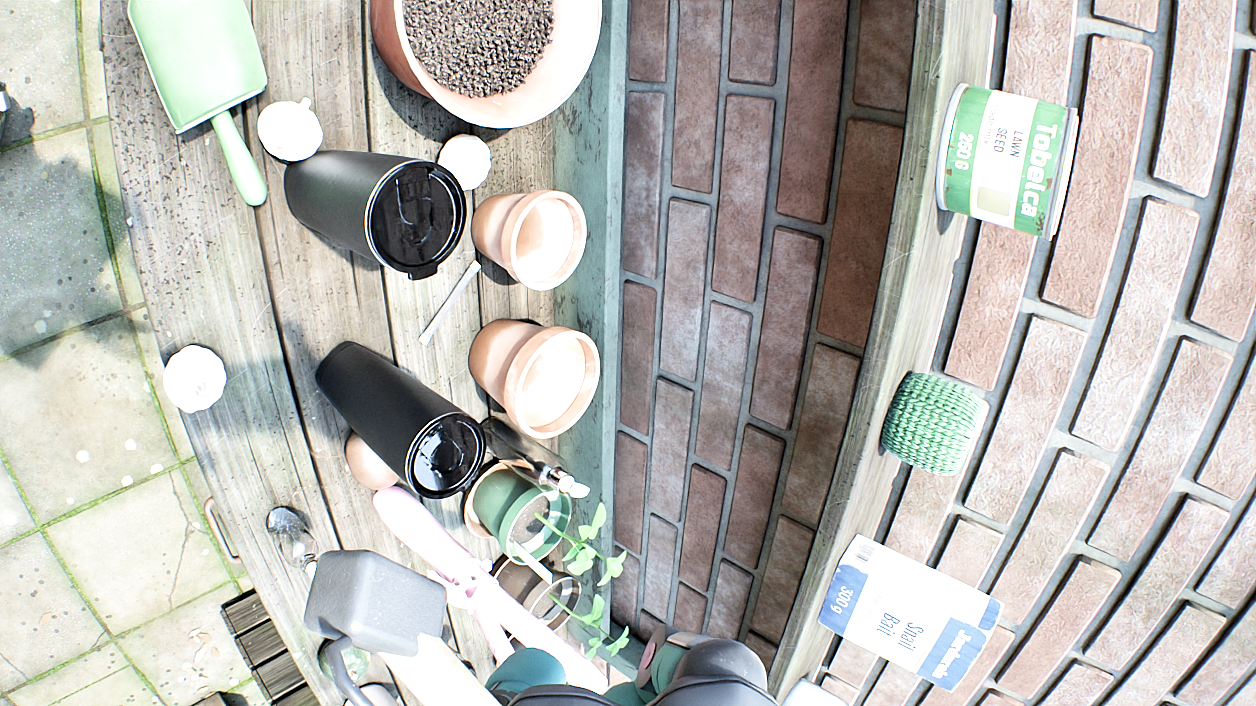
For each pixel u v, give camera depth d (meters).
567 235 0.677
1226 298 0.336
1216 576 0.383
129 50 0.332
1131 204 0.382
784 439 0.727
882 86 0.498
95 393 0.976
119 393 1.021
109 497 1.044
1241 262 0.318
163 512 1.167
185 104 0.377
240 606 1.345
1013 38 0.399
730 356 0.738
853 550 0.534
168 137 0.387
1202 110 0.305
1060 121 0.295
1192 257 0.355
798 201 0.602
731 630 0.909
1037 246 0.455
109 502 1.048
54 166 0.778
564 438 0.912
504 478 0.804
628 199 0.759
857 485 0.462
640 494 0.948
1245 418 0.343
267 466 0.560
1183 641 0.414
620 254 0.811
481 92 0.540
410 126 0.562
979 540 0.573
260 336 0.515
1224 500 0.372
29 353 0.835
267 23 0.413
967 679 0.627
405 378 0.522
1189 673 0.415
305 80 0.462
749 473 0.776
